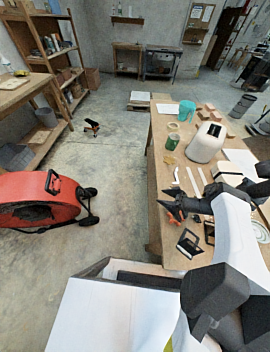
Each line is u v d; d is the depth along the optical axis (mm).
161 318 322
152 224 1079
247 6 4147
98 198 1429
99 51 4107
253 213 542
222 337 151
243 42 6784
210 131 732
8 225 889
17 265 1018
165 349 196
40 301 899
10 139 1594
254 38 6638
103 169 1702
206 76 5039
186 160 728
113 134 2218
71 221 1216
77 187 940
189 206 387
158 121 991
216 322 155
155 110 1109
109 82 3938
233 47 6969
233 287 138
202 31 3609
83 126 2323
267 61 3445
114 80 4088
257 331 137
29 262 1034
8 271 992
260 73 3920
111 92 3432
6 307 872
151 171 1456
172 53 3452
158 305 336
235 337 148
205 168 696
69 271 1012
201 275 181
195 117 1068
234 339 147
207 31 3522
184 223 499
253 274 152
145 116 2692
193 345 157
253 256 171
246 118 2896
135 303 336
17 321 836
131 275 835
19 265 1018
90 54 3948
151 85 3979
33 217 832
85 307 326
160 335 304
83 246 1126
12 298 901
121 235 1200
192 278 197
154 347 293
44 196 719
